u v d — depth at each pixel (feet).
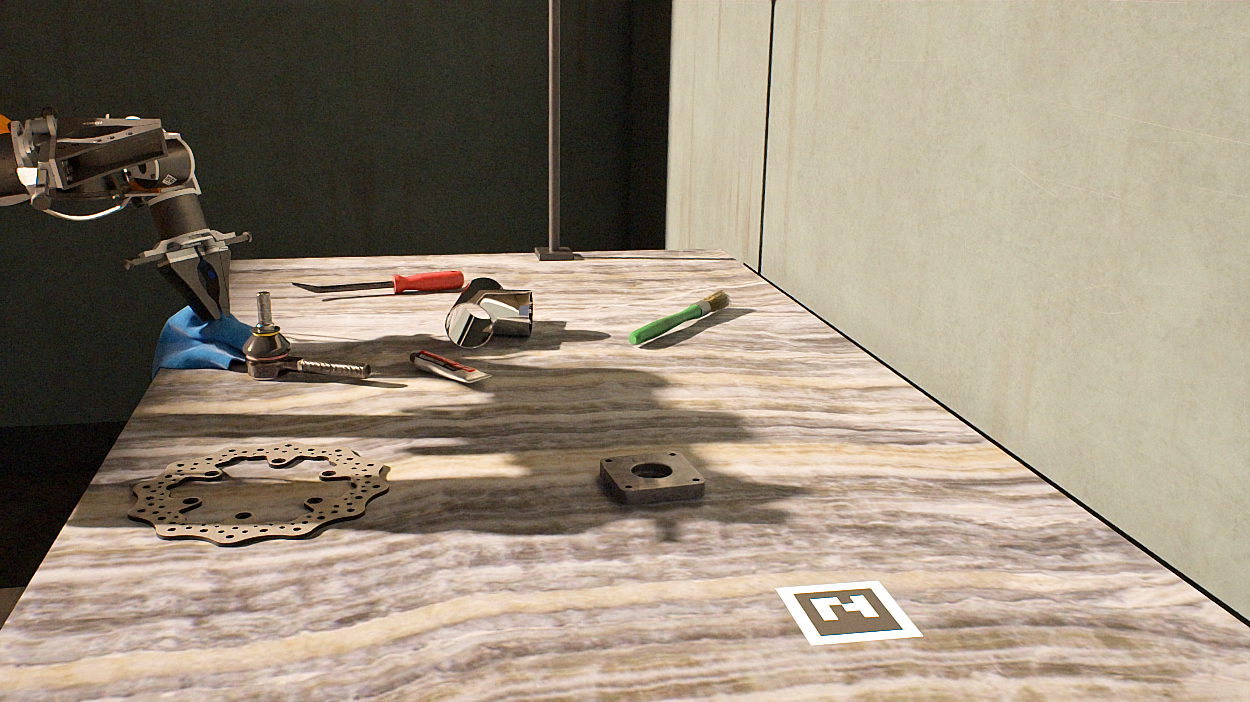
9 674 2.386
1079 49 3.474
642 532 3.089
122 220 9.230
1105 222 3.381
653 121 8.963
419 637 2.555
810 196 5.718
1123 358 3.323
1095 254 3.435
